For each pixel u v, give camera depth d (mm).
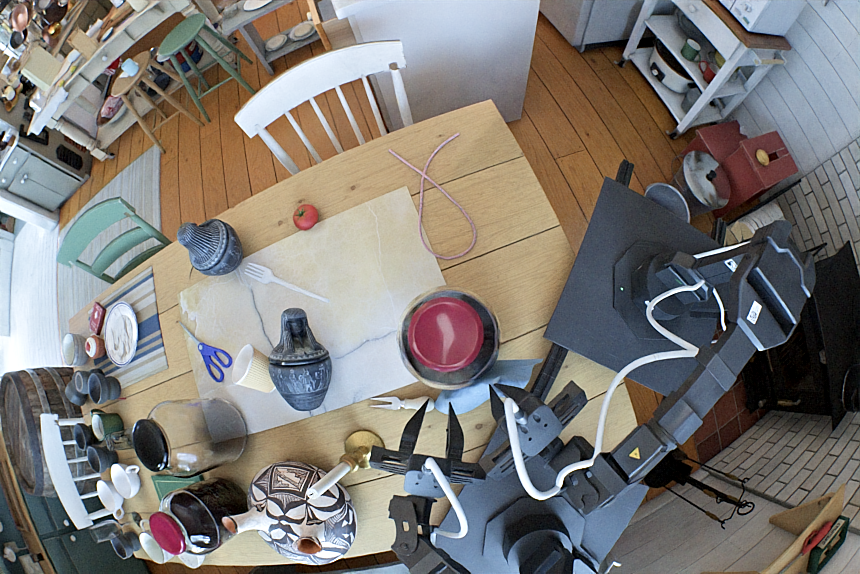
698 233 692
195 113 1905
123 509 739
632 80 1639
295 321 672
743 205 1453
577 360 713
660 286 605
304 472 615
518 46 1135
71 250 798
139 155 1919
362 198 820
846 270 695
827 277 710
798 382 986
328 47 933
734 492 925
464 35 1026
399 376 741
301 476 606
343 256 797
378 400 739
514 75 1305
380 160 833
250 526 533
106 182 1934
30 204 1604
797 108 897
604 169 1562
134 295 851
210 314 809
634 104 1610
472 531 635
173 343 811
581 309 694
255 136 1791
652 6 1144
